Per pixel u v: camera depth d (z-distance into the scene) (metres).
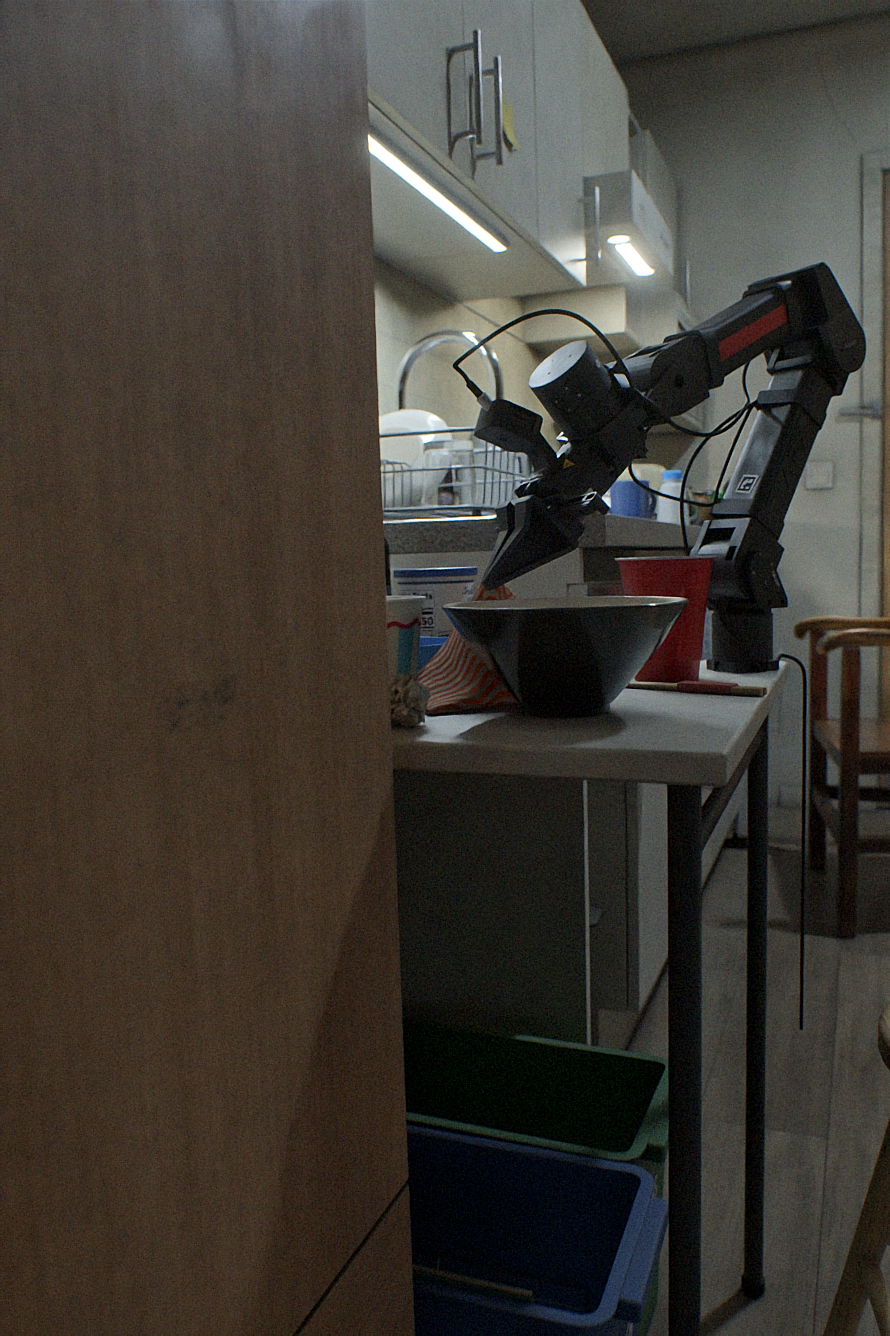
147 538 0.426
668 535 1.600
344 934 0.594
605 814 1.584
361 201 0.602
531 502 0.869
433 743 0.693
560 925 1.288
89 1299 0.397
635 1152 0.985
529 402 2.912
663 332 2.977
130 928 0.419
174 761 0.445
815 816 2.774
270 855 0.518
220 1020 0.479
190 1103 0.458
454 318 2.377
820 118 3.206
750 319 0.990
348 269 0.588
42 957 0.374
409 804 1.348
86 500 0.392
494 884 1.315
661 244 2.547
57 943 0.381
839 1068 1.706
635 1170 0.955
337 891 0.585
